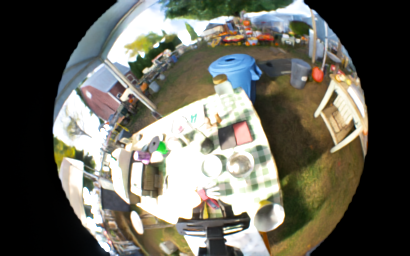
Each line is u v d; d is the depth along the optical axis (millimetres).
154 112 1756
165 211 326
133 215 507
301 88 1014
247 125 388
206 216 259
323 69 602
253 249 152
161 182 426
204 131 476
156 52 8625
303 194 475
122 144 2147
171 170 425
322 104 528
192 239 295
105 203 613
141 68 9800
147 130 757
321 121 662
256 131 367
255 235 217
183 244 588
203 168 370
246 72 768
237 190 286
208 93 1881
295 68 830
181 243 601
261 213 200
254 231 236
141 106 3945
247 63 716
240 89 524
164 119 700
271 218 146
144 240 617
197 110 577
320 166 477
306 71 683
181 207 264
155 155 546
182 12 3127
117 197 1055
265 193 238
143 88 5232
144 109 3392
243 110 443
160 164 491
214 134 444
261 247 143
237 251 172
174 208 269
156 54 8754
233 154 294
